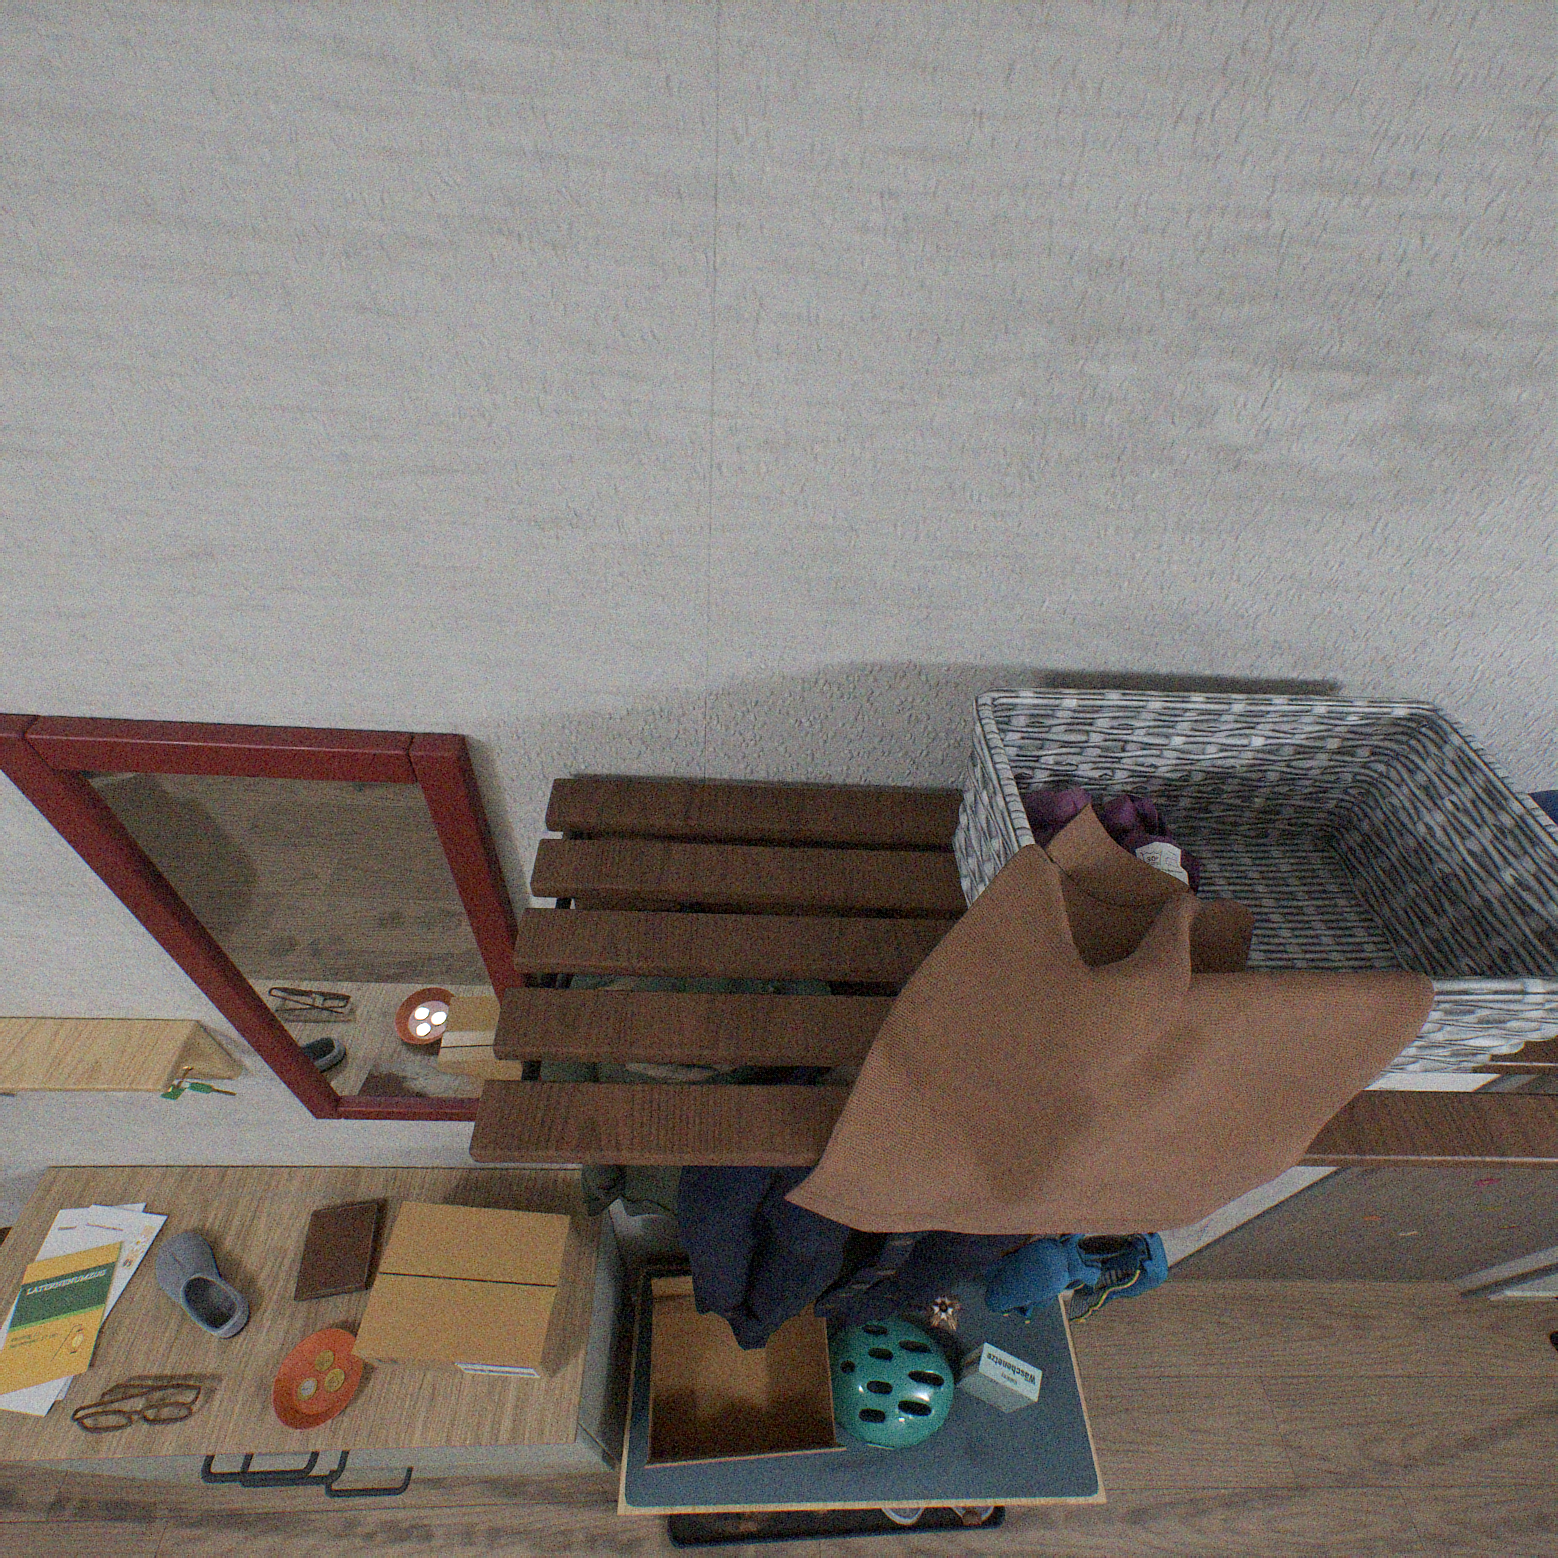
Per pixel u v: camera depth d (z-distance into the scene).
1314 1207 1.592
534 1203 1.205
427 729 0.575
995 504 0.459
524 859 0.684
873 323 0.389
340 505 0.451
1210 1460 1.797
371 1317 1.005
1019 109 0.332
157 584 0.485
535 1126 0.427
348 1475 1.506
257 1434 1.005
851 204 0.354
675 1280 1.348
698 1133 0.432
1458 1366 1.962
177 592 0.489
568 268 0.370
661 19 0.310
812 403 0.416
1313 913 0.560
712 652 0.531
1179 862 0.490
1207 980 0.366
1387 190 0.355
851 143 0.339
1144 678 0.554
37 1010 0.856
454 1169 1.227
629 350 0.396
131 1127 1.093
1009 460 0.440
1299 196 0.356
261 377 0.401
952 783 0.627
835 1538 1.659
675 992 0.487
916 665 0.542
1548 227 0.367
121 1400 0.999
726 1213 0.675
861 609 0.509
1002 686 0.557
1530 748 0.613
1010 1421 1.445
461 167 0.342
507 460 0.434
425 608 0.501
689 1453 1.377
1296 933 0.548
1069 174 0.348
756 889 0.543
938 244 0.366
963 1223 0.472
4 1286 1.087
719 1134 0.433
